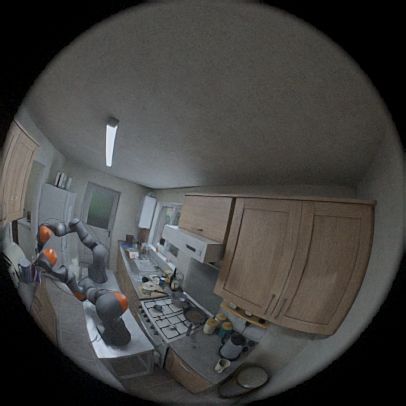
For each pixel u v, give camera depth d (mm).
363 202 241
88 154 1125
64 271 389
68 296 741
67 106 278
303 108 247
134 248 2319
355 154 245
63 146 858
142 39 101
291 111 286
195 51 168
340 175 443
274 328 528
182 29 89
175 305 1041
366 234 202
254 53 140
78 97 256
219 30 89
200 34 108
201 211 1058
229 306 797
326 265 340
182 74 257
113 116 474
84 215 2014
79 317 556
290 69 142
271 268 547
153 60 193
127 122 536
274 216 626
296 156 511
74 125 489
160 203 2646
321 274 342
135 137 698
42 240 378
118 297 482
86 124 511
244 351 432
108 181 2246
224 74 238
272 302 456
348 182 444
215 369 263
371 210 203
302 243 467
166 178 1630
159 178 1712
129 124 555
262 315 454
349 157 289
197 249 753
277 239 577
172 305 1031
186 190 1900
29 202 745
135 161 1177
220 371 224
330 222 387
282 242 552
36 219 663
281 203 607
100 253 943
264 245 620
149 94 347
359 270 175
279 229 585
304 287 380
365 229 213
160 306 934
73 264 1536
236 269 692
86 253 1983
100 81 222
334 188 568
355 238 255
